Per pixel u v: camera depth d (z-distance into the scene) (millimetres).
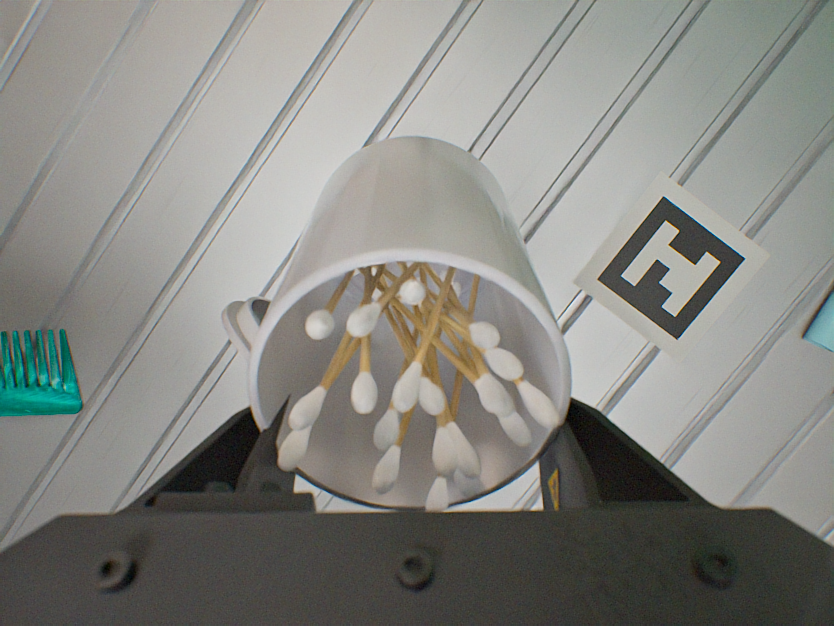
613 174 397
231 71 403
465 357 149
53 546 78
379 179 151
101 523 81
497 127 409
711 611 71
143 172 421
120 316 430
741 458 416
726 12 380
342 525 80
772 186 392
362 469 150
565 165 398
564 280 408
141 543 79
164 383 434
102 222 422
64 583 75
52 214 423
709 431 415
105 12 403
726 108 399
